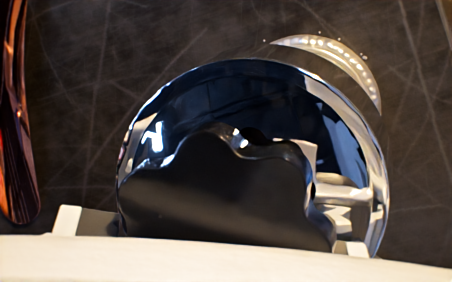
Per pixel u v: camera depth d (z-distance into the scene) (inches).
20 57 15.08
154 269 2.56
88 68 15.24
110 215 9.28
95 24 15.07
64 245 2.67
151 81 15.09
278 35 14.57
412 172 14.63
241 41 14.70
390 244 14.93
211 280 2.53
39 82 15.44
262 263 2.64
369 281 2.62
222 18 14.68
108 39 15.08
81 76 15.29
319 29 14.44
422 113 14.42
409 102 14.42
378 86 14.45
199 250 2.69
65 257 2.59
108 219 9.20
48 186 15.79
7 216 15.95
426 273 2.73
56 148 15.62
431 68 14.25
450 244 14.75
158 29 14.90
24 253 2.61
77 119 15.45
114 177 15.54
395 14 14.19
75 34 15.16
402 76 14.36
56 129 15.55
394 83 14.40
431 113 14.39
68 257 2.59
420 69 14.29
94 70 15.23
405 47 14.26
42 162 15.72
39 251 2.63
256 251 2.72
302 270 2.63
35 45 15.32
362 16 14.28
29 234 16.03
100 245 2.68
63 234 8.80
